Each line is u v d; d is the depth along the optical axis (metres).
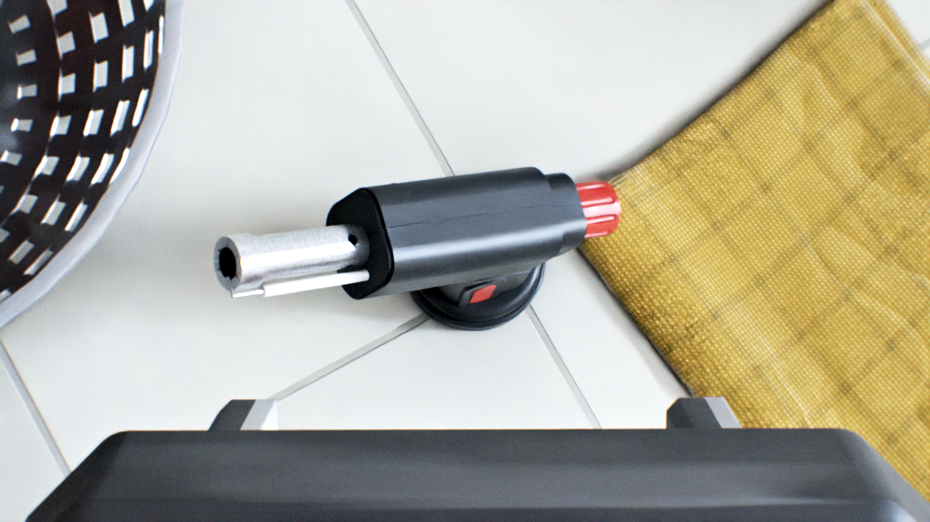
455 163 0.591
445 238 0.501
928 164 0.608
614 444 0.217
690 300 0.582
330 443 0.218
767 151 0.601
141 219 0.574
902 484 0.218
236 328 0.570
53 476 0.553
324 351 0.572
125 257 0.571
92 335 0.564
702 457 0.213
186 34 0.590
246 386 0.566
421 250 0.496
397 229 0.493
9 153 0.574
